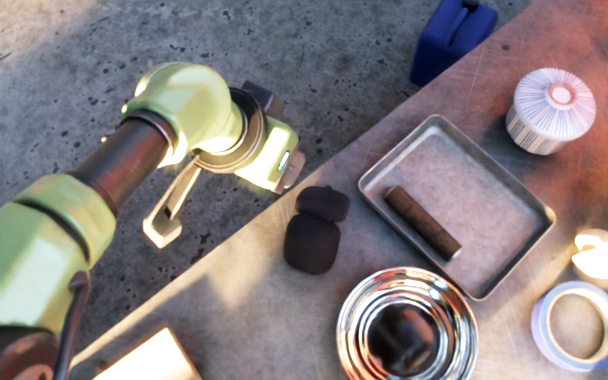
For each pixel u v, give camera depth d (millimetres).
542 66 679
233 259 590
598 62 679
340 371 538
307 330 556
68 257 208
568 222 592
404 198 581
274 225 605
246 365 544
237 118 364
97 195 230
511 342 542
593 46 690
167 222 403
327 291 572
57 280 204
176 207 401
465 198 605
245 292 575
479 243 582
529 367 530
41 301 198
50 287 201
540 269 571
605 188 607
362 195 598
